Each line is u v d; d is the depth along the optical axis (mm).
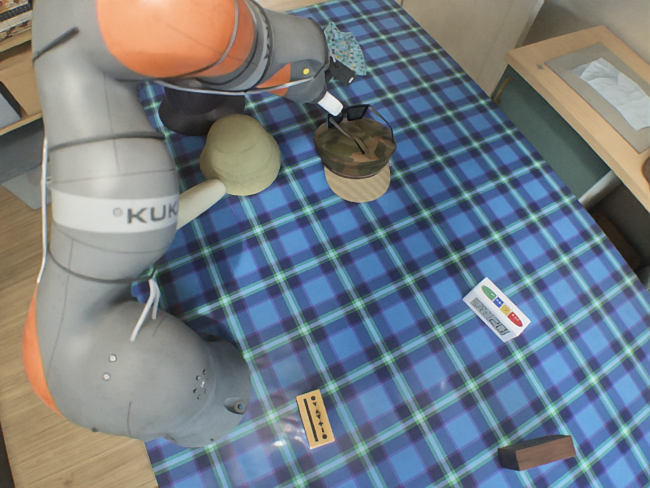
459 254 958
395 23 1386
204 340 787
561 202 1045
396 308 889
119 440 1379
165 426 431
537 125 1227
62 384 384
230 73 444
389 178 1045
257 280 907
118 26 294
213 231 961
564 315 894
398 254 952
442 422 779
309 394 705
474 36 1751
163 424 424
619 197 1547
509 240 982
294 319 869
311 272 922
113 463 1339
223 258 929
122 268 379
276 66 566
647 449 750
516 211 1024
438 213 1010
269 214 989
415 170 1071
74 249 354
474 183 1060
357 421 775
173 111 1079
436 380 818
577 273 946
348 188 1015
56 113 337
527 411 791
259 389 797
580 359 845
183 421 455
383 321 874
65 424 1388
